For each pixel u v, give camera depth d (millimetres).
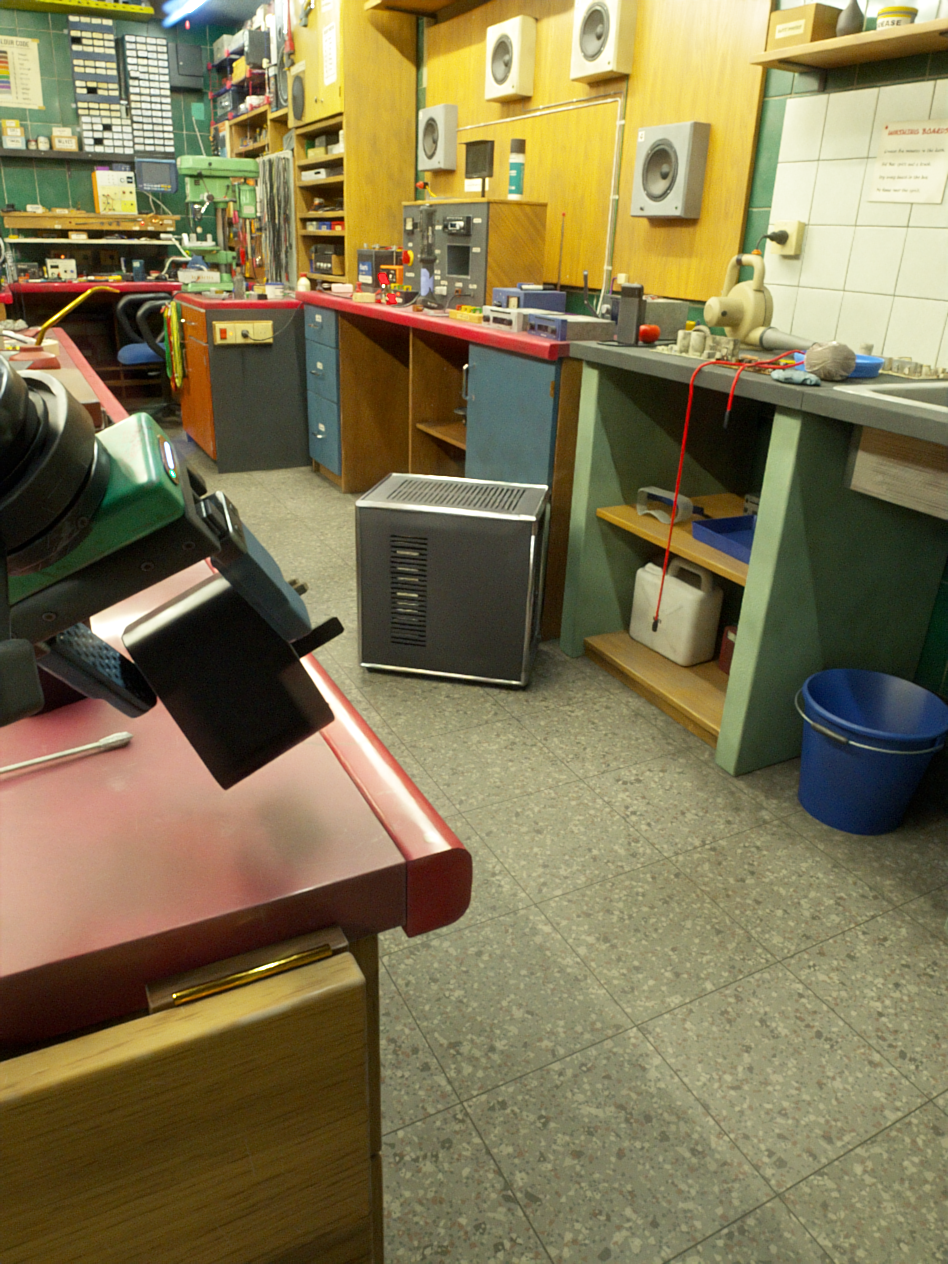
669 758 2016
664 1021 1324
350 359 3744
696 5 2372
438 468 3293
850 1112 1185
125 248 6022
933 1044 1293
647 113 2623
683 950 1462
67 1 5091
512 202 2859
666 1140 1141
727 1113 1181
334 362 3740
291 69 4308
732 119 2334
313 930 341
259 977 317
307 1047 319
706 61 2378
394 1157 1107
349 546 3305
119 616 559
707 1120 1170
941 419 1334
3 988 288
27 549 231
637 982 1394
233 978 313
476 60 3431
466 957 1431
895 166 1951
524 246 2943
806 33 1939
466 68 3508
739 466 2497
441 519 2127
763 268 2079
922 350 1979
